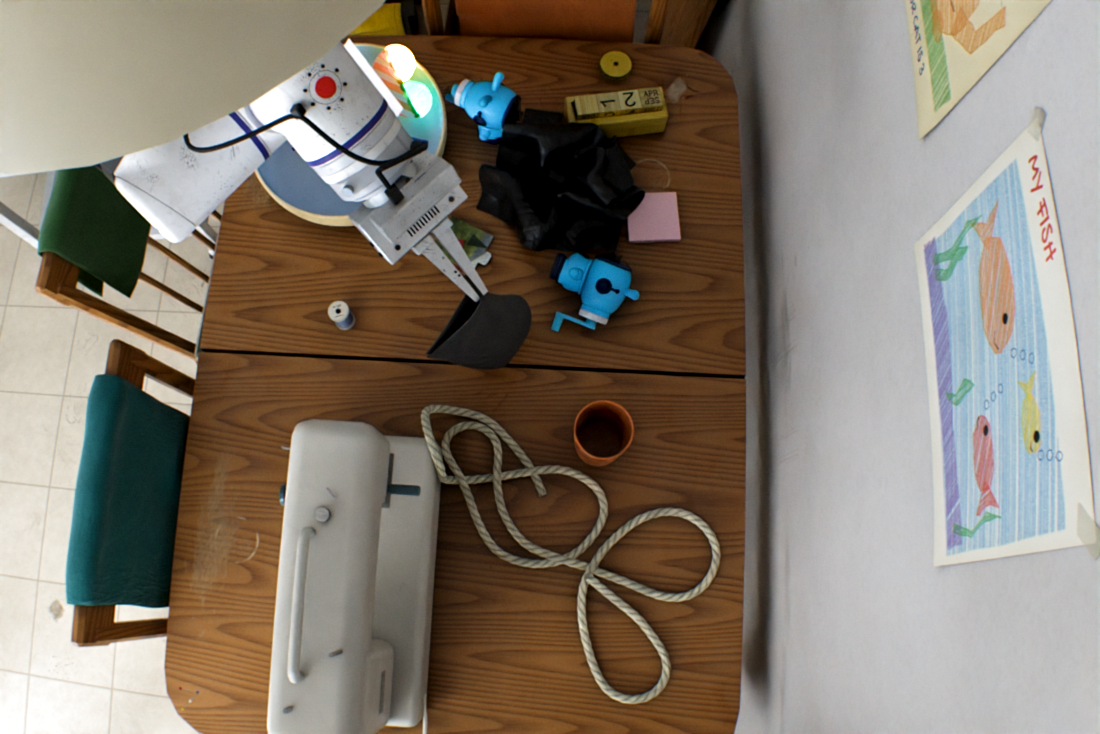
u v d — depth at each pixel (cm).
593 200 120.6
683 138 129.2
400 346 121.2
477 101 119.6
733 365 120.1
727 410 118.5
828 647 88.1
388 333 121.7
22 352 199.8
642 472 116.4
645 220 124.6
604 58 131.1
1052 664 46.0
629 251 124.5
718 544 113.0
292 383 120.0
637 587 111.5
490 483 116.3
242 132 83.4
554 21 132.8
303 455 89.5
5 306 203.0
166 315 201.7
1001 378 55.5
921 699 63.8
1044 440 49.5
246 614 111.9
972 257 60.6
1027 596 49.9
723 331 121.4
